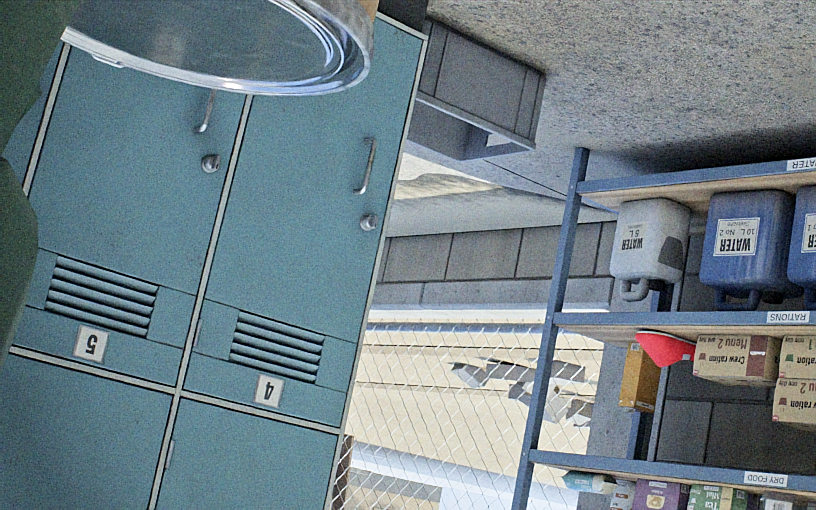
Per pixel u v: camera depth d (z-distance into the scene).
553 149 3.815
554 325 3.606
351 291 2.616
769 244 3.264
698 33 2.809
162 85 2.359
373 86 2.694
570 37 2.962
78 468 2.186
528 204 4.473
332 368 2.569
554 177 4.099
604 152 3.755
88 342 2.219
